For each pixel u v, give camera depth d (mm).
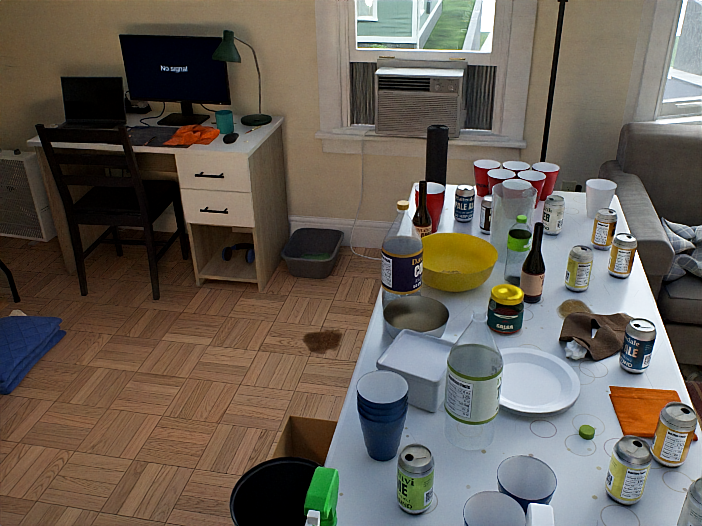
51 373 2760
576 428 1388
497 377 1259
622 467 1170
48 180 3252
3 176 3658
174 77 3215
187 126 3115
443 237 1988
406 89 3152
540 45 3029
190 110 3347
